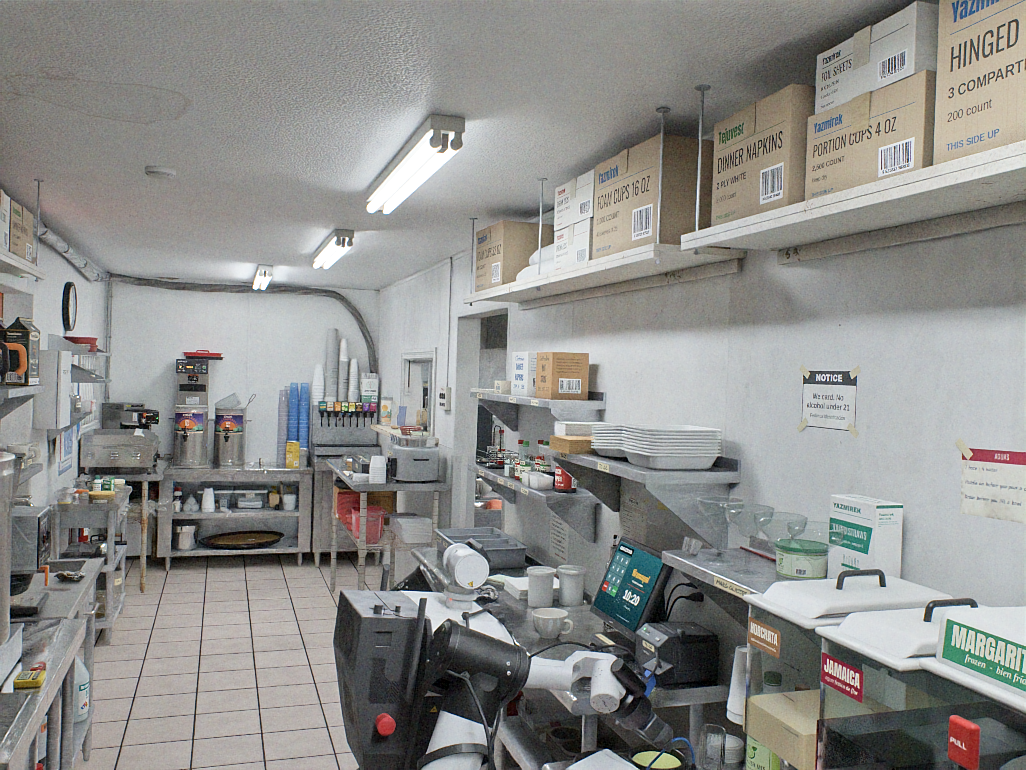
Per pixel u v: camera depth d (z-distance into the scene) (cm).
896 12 174.7
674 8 176.2
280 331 814.0
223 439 768.4
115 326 770.5
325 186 362.6
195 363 743.1
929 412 183.8
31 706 222.8
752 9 175.5
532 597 332.4
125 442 656.3
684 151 250.4
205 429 752.2
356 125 269.3
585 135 272.2
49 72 228.5
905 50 159.5
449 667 141.6
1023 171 139.3
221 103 251.0
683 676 247.8
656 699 242.1
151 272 742.6
